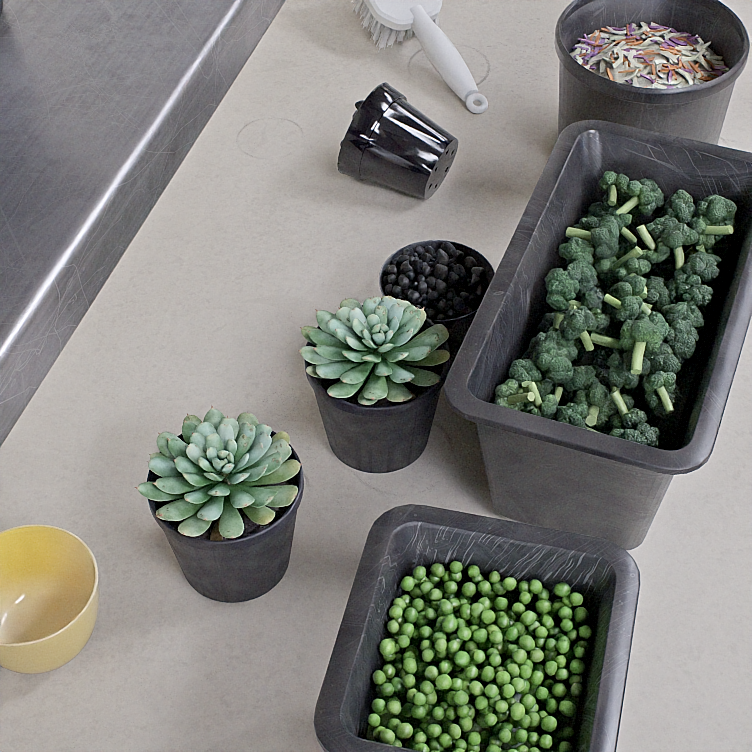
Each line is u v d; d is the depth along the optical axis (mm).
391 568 865
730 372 951
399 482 1084
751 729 942
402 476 1088
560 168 1094
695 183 1119
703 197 1124
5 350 492
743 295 1000
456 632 853
